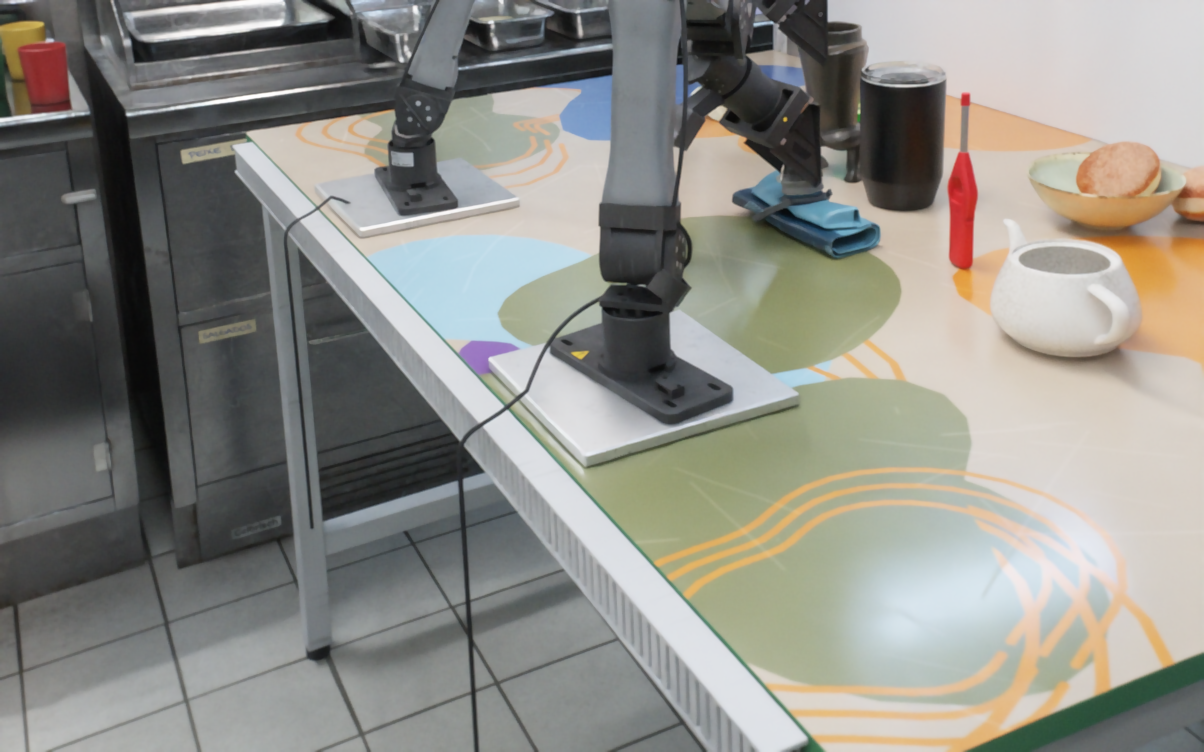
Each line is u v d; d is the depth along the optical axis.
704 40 1.459
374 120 2.138
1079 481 1.058
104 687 2.280
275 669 2.293
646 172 1.177
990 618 0.902
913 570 0.952
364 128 2.094
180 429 2.462
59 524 2.458
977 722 0.814
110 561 2.566
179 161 2.352
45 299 2.358
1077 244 1.311
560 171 1.847
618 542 0.997
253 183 1.949
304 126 2.118
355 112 2.470
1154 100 1.803
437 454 2.741
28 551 2.496
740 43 1.428
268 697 2.229
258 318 2.478
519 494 1.114
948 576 0.945
